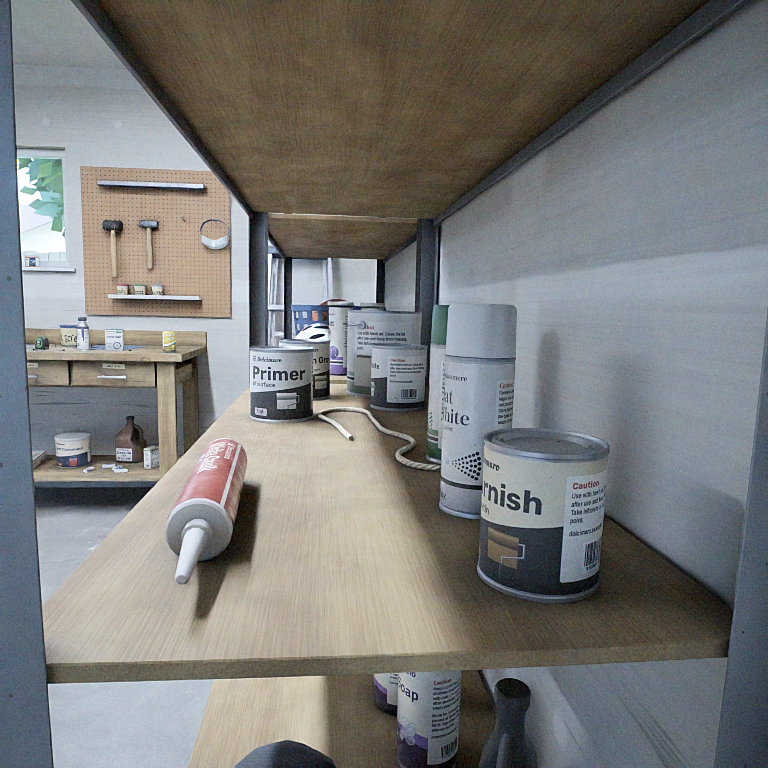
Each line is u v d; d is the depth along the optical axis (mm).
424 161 901
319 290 3661
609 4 425
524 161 814
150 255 3469
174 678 319
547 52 509
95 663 314
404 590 407
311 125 735
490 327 528
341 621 364
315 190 1146
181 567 369
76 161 3419
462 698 950
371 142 805
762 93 382
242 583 411
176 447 3104
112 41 469
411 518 548
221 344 3645
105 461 3448
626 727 545
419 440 876
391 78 578
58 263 3542
